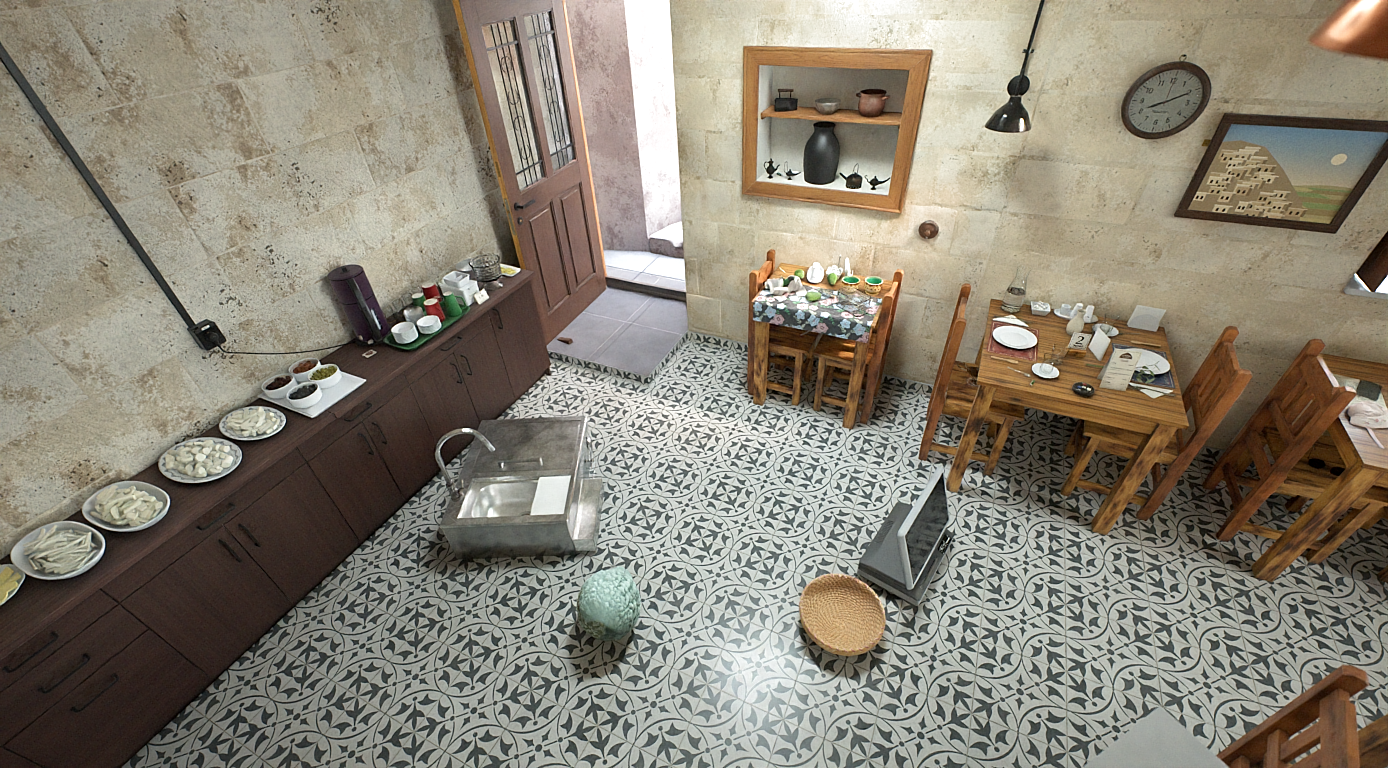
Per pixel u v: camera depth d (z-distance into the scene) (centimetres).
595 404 384.4
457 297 317.2
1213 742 214.2
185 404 245.1
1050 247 293.3
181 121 221.3
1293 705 157.1
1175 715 221.9
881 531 279.4
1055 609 257.4
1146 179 260.1
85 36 192.9
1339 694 144.8
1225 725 218.4
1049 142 267.6
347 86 273.6
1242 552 274.9
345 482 278.5
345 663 254.3
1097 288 294.9
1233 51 224.7
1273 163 237.3
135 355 225.8
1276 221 246.9
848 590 264.2
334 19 261.4
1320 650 238.0
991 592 265.3
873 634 248.4
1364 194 232.2
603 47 423.0
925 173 298.5
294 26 247.5
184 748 230.4
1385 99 214.9
